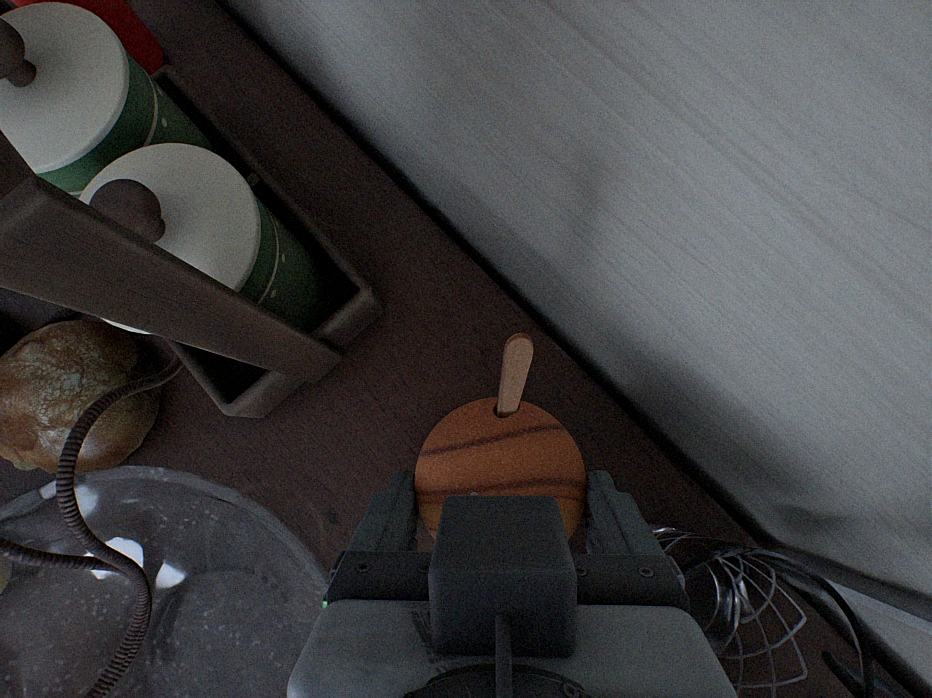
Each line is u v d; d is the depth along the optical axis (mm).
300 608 314
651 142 137
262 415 327
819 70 90
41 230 112
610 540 167
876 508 187
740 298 157
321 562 318
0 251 109
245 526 324
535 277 302
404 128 290
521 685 91
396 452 326
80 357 296
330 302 331
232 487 329
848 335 132
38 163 232
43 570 328
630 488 314
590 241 209
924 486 154
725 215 135
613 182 165
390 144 337
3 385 283
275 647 312
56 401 284
